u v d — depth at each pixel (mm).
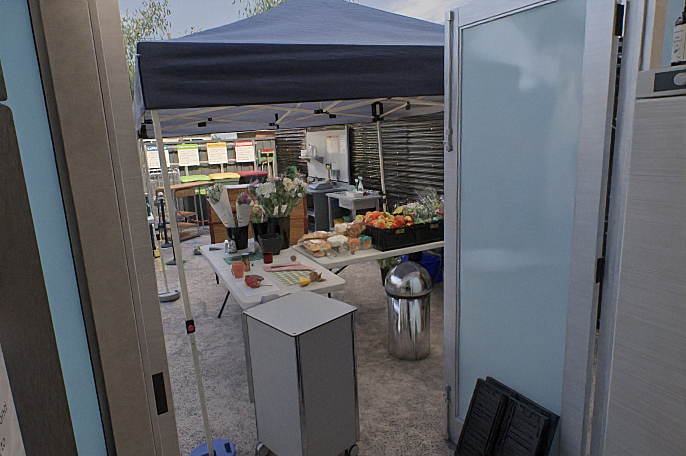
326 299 2440
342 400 2318
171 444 1018
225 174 9371
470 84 2065
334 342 2223
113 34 836
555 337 1868
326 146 7936
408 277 3331
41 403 467
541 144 1795
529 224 1898
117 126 862
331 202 7241
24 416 398
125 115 867
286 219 4054
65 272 823
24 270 479
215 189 3993
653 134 1205
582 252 1692
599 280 1690
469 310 2283
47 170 784
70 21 715
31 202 781
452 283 2337
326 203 7202
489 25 1928
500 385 2136
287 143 9921
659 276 1240
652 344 1282
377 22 3401
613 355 1393
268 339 2211
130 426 863
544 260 1860
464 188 2191
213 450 2452
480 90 2020
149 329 953
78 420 875
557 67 1691
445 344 2456
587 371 1751
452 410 2486
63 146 775
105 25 827
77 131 744
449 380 2471
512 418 2000
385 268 5087
